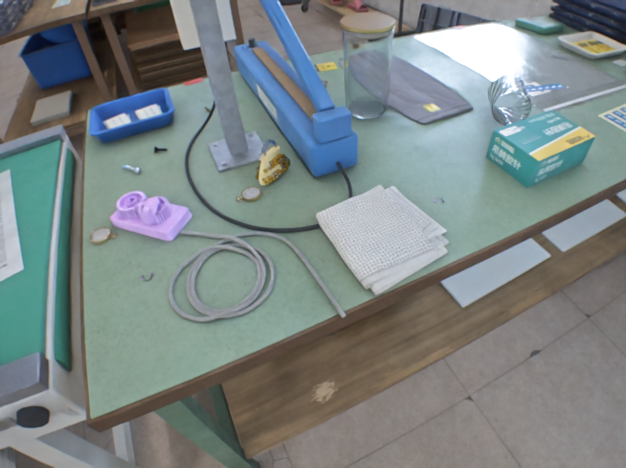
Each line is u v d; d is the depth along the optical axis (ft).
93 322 1.532
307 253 1.796
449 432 3.412
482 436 3.374
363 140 2.467
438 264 1.743
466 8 8.897
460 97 2.852
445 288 3.703
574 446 3.254
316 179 2.188
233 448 2.426
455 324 3.425
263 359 1.486
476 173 2.213
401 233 1.788
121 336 1.490
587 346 3.969
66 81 7.476
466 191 2.101
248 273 1.717
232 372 1.442
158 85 6.912
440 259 1.763
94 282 1.680
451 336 3.342
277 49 9.929
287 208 2.018
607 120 2.658
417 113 2.679
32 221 1.969
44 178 2.244
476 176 2.194
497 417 3.491
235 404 2.937
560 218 2.002
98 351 1.439
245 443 2.730
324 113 1.951
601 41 3.801
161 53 6.565
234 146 2.295
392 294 1.638
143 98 2.778
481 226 1.910
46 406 1.404
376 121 2.632
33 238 1.877
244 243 1.798
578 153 2.180
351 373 3.118
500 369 3.832
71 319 1.795
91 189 2.155
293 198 2.074
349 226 1.815
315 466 3.225
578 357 3.884
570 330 4.116
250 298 1.604
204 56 1.895
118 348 1.451
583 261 3.909
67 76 7.419
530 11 7.351
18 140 2.515
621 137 2.503
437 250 1.780
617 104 2.846
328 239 1.858
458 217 1.957
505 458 3.226
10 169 2.329
